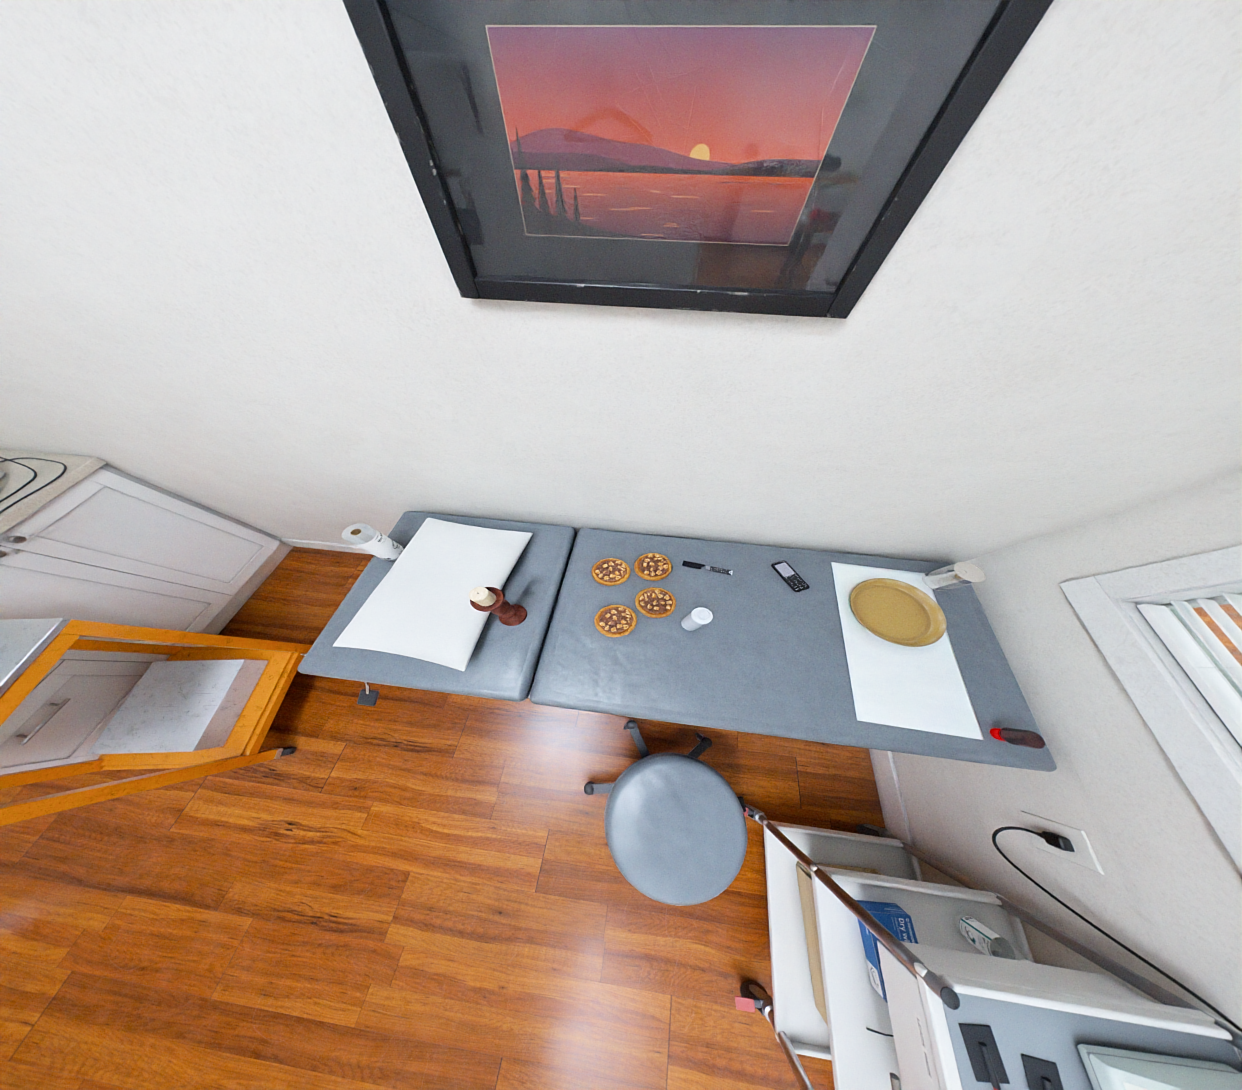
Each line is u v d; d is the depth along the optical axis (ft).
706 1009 3.199
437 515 3.817
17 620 2.529
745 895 3.632
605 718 4.590
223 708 3.830
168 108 1.118
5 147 1.264
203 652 4.416
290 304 1.726
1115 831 2.258
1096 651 2.494
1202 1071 1.537
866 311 1.443
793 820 3.987
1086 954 2.111
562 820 3.981
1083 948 2.134
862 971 2.411
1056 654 2.718
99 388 2.554
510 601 3.212
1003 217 1.128
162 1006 3.200
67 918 3.521
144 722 3.685
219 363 2.168
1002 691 2.776
